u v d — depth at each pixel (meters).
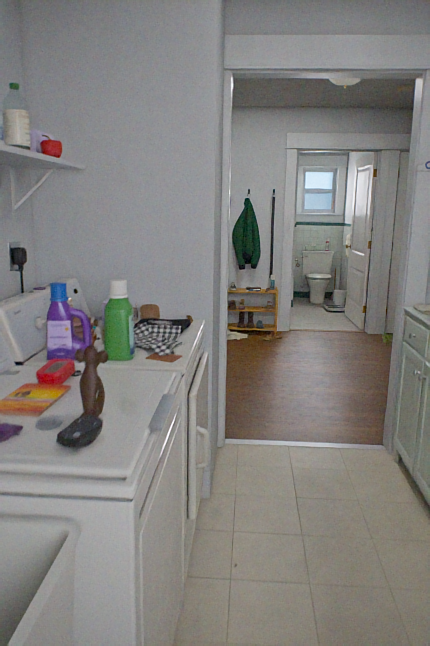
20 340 1.689
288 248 5.913
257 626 1.791
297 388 4.173
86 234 2.345
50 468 0.982
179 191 2.279
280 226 5.888
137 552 0.994
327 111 5.600
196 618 1.821
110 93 2.211
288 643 1.723
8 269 2.119
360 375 4.528
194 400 1.760
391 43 2.601
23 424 1.165
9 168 2.102
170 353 1.770
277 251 5.949
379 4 2.592
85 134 2.253
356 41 2.609
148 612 1.117
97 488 0.941
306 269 8.164
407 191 2.860
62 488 0.945
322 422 3.515
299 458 3.003
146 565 1.077
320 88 4.734
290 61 2.647
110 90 2.208
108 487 0.940
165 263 2.351
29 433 1.120
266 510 2.480
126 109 2.221
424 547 2.227
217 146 2.376
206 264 2.340
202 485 2.498
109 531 0.958
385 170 5.670
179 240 2.325
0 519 0.927
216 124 2.271
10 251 2.121
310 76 2.753
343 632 1.772
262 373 4.537
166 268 2.355
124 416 1.219
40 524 0.915
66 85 2.215
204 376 2.074
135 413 1.237
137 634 1.018
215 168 2.289
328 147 5.640
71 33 2.170
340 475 2.818
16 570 0.930
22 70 2.193
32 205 2.332
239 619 1.820
